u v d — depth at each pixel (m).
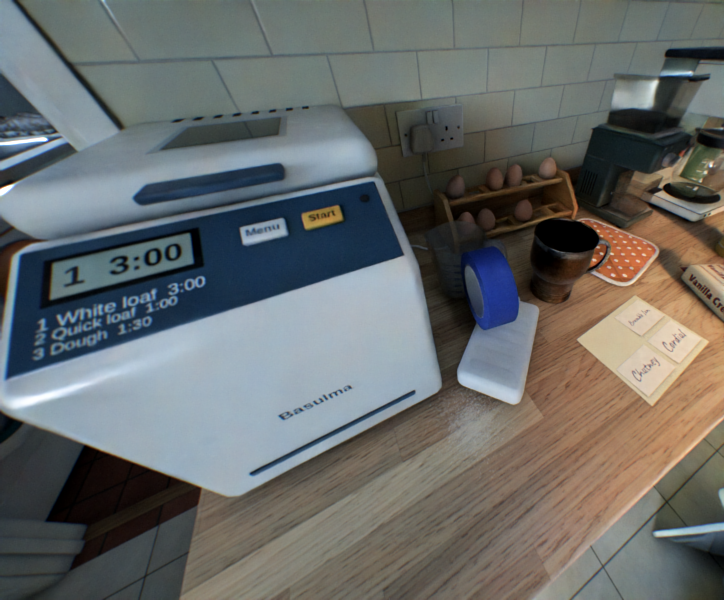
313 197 0.215
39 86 0.301
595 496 0.272
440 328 0.437
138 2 0.303
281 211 0.205
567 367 0.380
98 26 0.300
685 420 0.324
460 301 0.481
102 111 0.332
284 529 0.259
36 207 0.167
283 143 0.223
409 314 0.233
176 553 0.857
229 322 0.168
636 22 0.620
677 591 0.775
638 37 0.647
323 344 0.207
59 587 0.808
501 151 0.655
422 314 0.243
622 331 0.423
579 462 0.294
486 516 0.263
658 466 0.290
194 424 0.191
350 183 0.229
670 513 0.902
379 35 0.419
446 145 0.570
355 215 0.216
